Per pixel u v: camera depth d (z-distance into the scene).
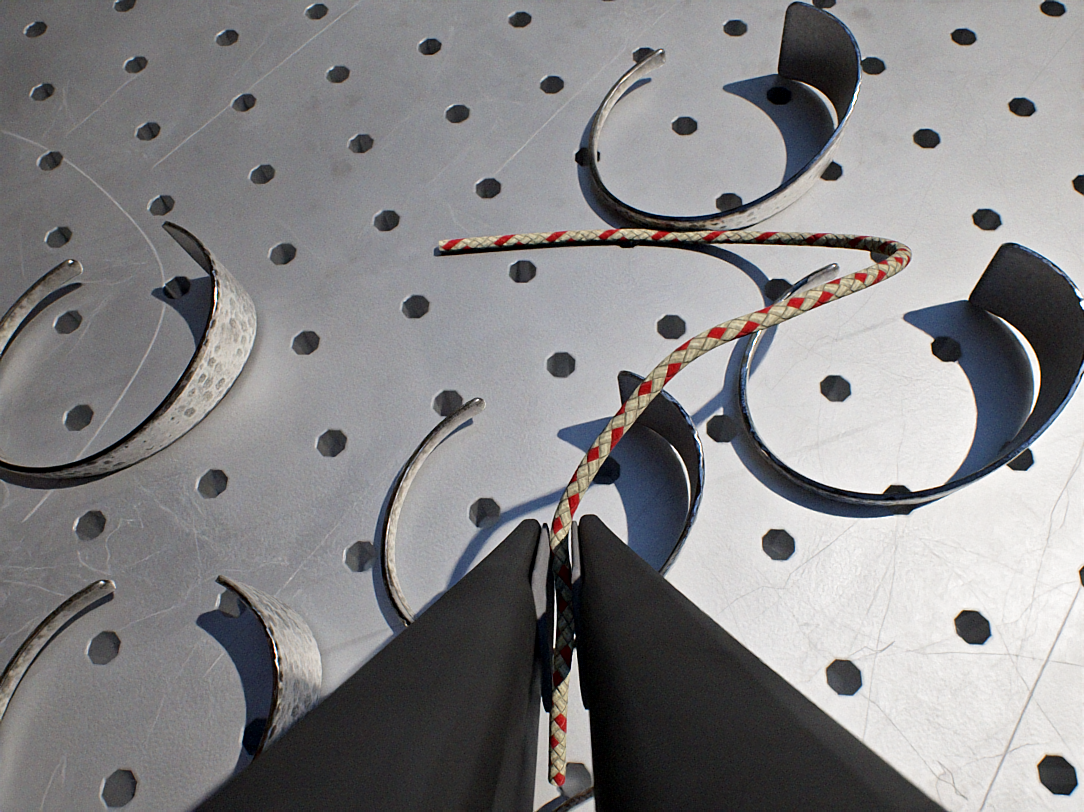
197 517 0.158
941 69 0.194
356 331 0.173
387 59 0.207
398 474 0.159
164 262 0.184
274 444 0.163
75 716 0.144
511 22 0.213
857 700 0.137
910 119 0.188
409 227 0.184
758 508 0.152
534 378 0.166
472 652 0.059
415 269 0.179
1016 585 0.143
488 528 0.153
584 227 0.181
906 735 0.134
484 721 0.050
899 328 0.166
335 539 0.154
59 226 0.191
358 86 0.204
